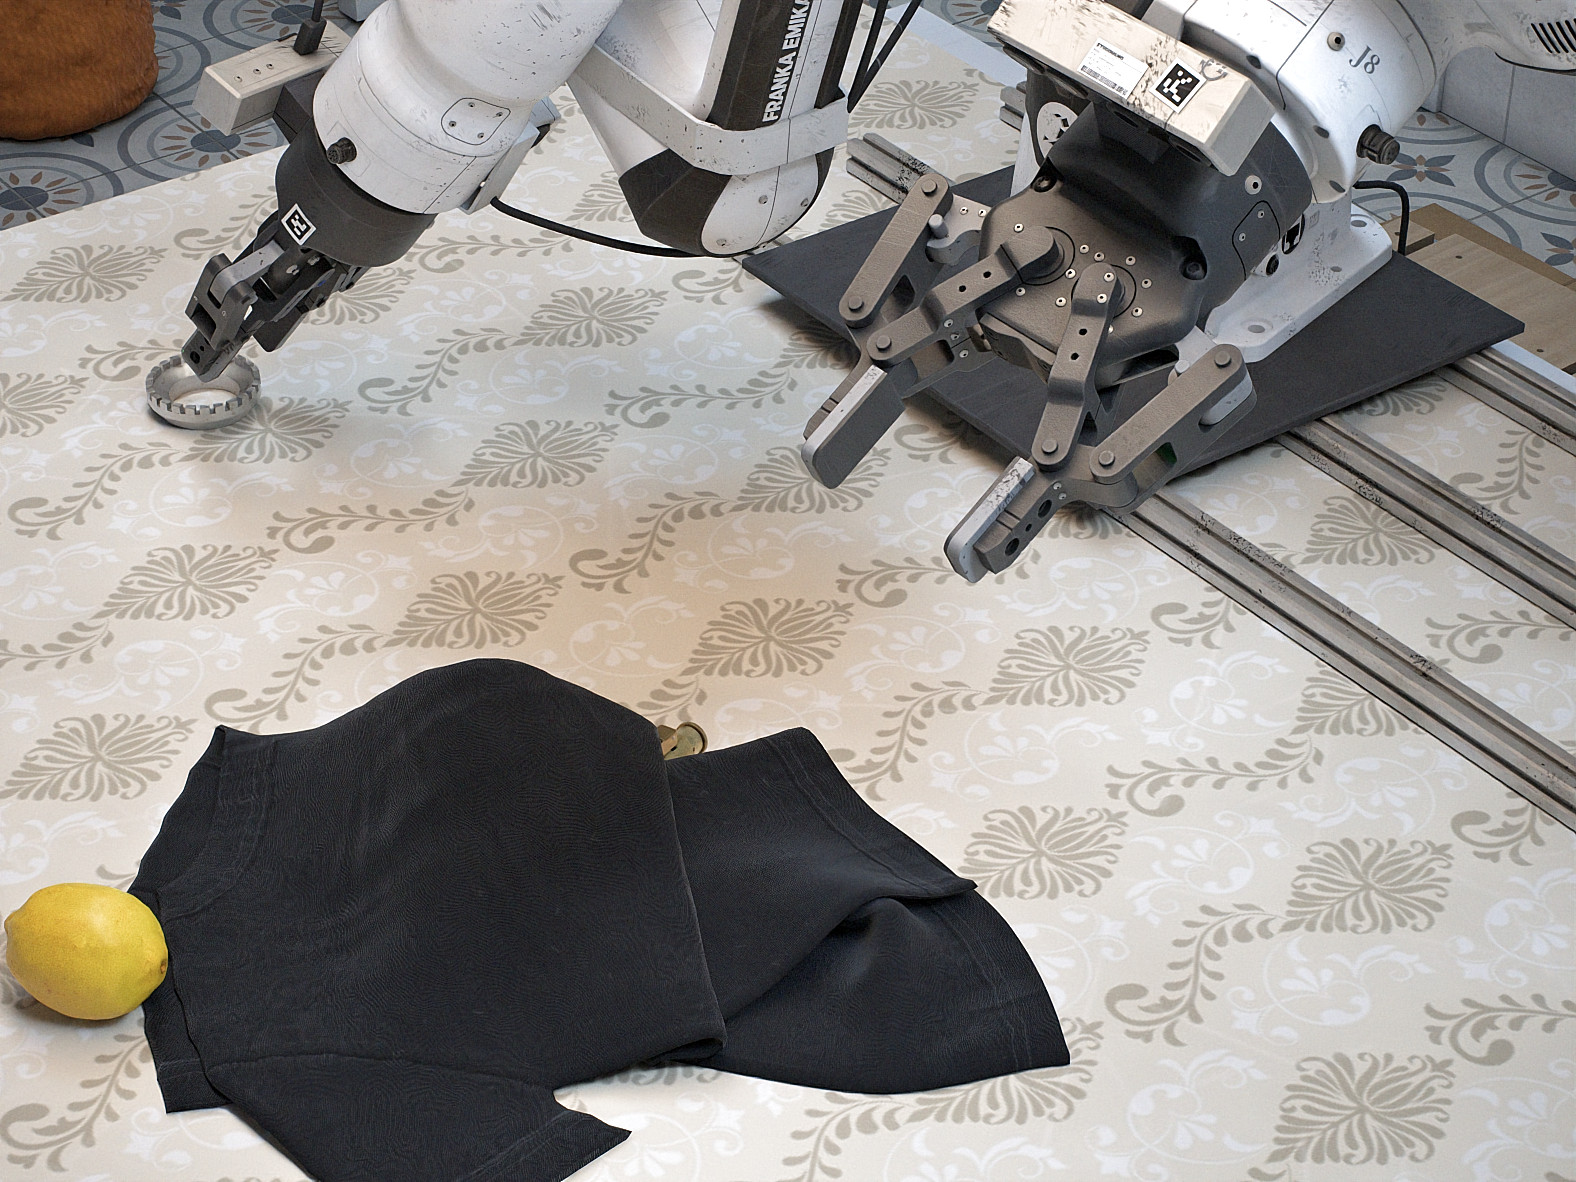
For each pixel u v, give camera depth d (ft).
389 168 5.352
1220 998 4.763
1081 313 3.637
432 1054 4.608
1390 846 5.038
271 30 13.186
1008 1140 4.531
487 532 5.676
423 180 5.367
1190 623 5.489
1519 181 12.313
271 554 5.617
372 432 5.921
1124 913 4.908
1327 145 3.678
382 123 5.305
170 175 12.233
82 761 5.166
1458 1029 4.718
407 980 4.669
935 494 5.784
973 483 5.813
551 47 5.165
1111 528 5.707
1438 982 4.796
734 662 5.389
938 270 3.828
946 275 6.208
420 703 4.889
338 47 5.637
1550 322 11.214
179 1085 4.575
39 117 12.329
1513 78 12.397
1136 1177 4.478
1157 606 5.526
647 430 5.937
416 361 6.114
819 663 5.389
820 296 6.142
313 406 5.987
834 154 6.767
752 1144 4.519
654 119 5.261
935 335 3.705
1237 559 5.517
